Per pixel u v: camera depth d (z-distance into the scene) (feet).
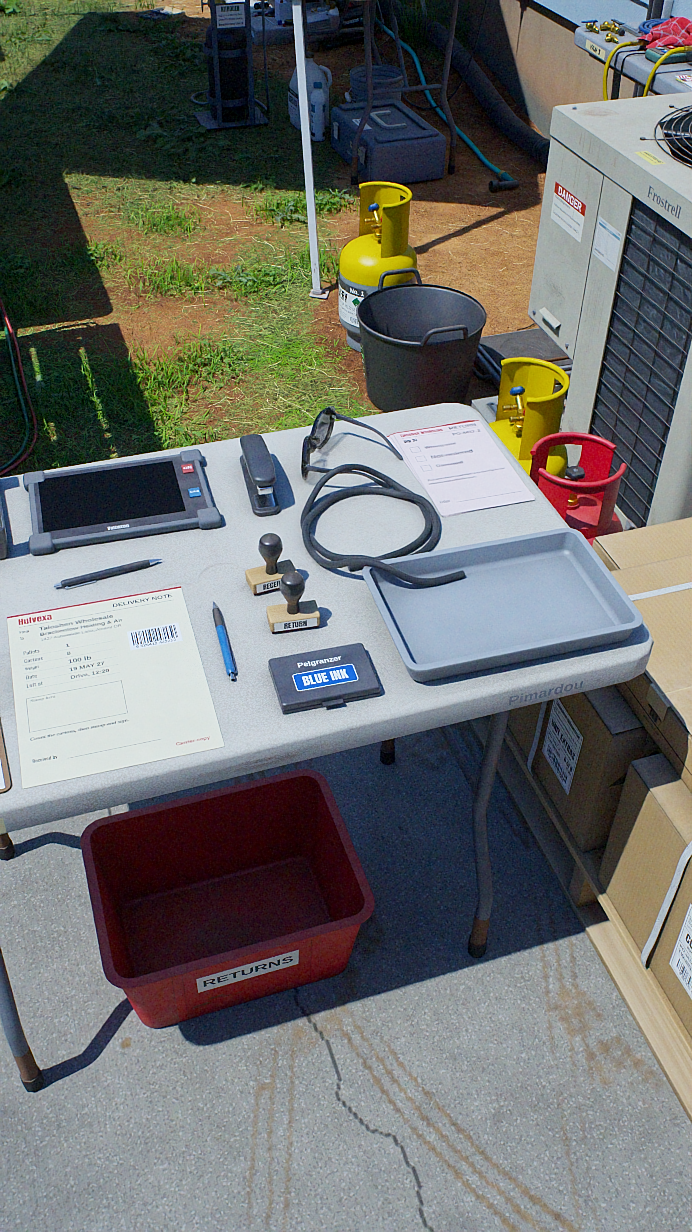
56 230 13.184
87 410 10.145
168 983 5.285
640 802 5.199
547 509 4.971
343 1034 5.640
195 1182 5.095
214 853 6.203
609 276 7.762
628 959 5.914
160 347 11.048
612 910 5.722
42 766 3.819
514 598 4.490
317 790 6.070
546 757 6.180
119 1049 5.570
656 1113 5.352
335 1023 5.684
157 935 6.043
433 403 9.934
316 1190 5.074
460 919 6.150
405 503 4.996
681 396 7.218
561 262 8.389
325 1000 5.779
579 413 8.596
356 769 6.956
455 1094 5.413
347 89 17.312
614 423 8.168
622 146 7.389
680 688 5.177
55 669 4.175
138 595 4.500
